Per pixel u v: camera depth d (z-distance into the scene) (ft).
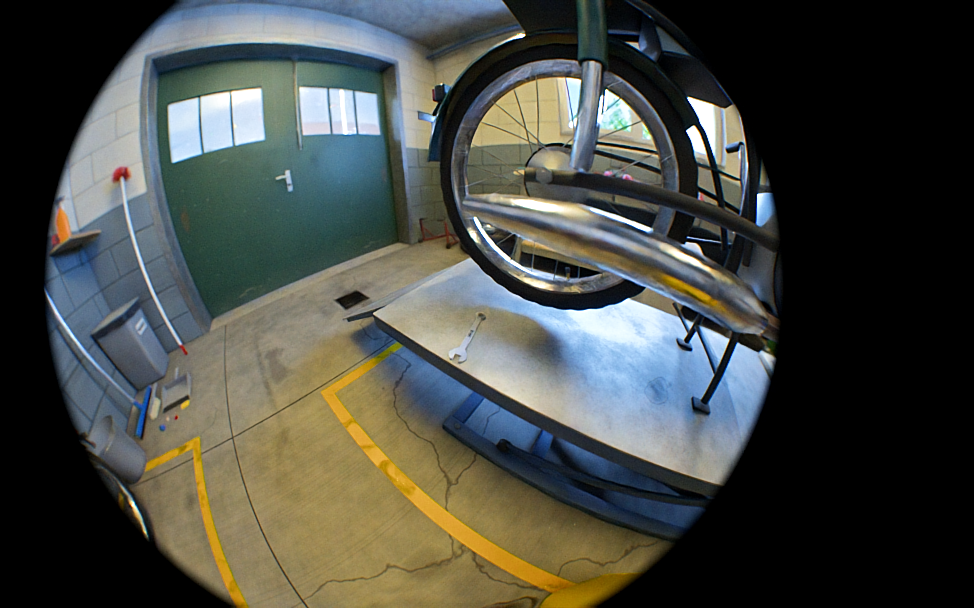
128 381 1.576
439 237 9.458
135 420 1.187
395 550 0.918
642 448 0.475
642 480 0.777
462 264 2.825
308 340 3.774
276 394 2.590
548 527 0.867
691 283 0.390
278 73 3.439
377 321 1.945
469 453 1.821
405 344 1.711
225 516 0.802
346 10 2.833
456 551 0.875
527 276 1.618
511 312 1.768
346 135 5.899
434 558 0.832
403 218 8.441
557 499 1.087
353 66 4.826
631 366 0.954
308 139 5.092
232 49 1.937
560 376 1.084
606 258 0.690
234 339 3.768
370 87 5.643
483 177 7.626
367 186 7.215
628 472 0.962
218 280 4.442
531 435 1.854
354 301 5.019
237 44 1.867
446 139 1.559
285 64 3.403
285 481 1.451
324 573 0.607
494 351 1.387
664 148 0.495
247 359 3.231
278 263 5.753
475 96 1.189
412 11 3.269
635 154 3.284
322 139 5.401
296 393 2.646
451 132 1.486
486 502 1.288
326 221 6.542
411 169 7.570
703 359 0.635
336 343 3.682
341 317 4.437
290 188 5.291
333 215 6.656
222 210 4.042
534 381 1.101
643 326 1.239
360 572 0.681
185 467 1.086
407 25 4.044
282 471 1.555
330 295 5.384
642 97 0.427
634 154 3.309
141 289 2.347
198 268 3.910
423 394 2.636
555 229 0.821
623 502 0.707
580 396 0.915
